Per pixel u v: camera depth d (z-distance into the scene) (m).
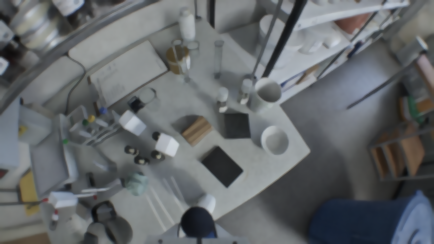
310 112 1.489
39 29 0.096
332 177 1.279
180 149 0.462
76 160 0.437
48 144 0.391
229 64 0.559
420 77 0.595
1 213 0.483
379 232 0.466
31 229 0.676
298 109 1.496
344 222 0.779
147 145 0.463
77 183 0.413
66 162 0.380
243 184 0.433
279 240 1.110
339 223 0.805
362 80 1.676
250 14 0.824
